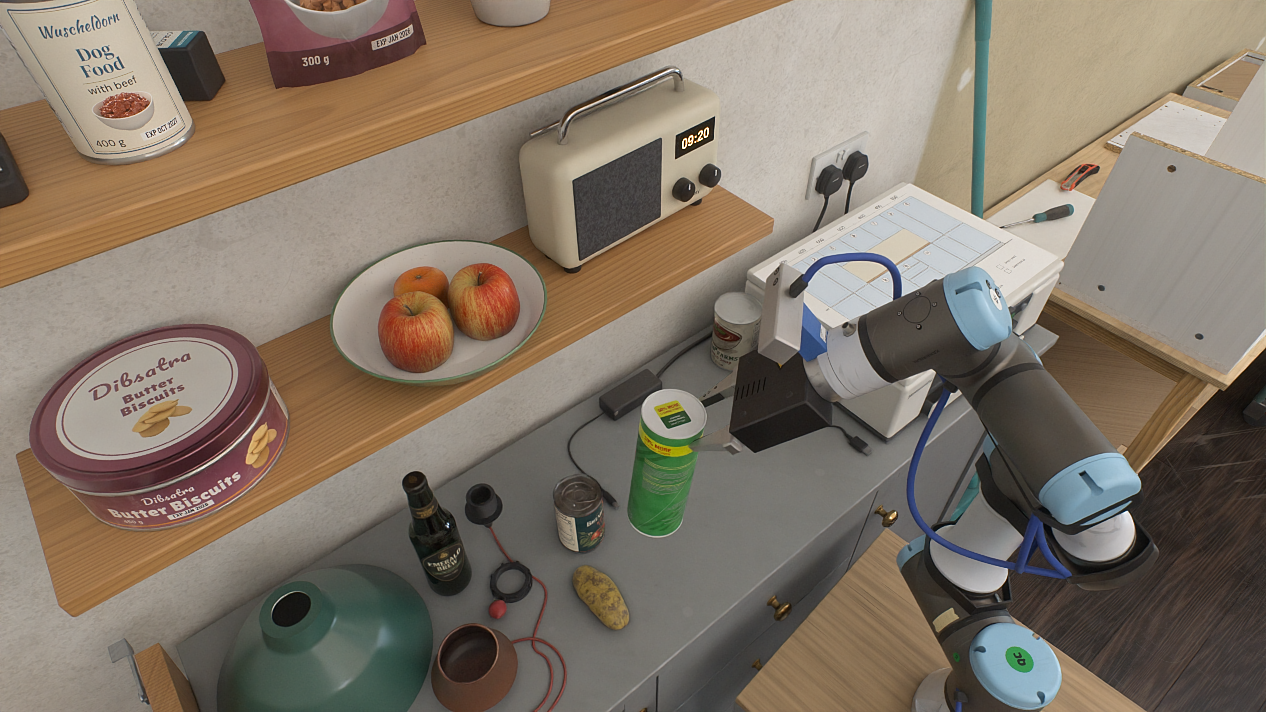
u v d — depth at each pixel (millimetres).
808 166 1320
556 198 805
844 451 1163
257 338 815
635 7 697
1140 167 1474
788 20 1073
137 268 697
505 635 966
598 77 912
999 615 876
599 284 883
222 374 681
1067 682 1012
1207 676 1703
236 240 740
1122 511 556
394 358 748
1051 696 804
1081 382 2094
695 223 966
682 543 1055
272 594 860
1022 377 588
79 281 672
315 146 532
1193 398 1618
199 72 562
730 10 713
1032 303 1247
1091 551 663
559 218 823
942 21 1333
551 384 1198
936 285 573
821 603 1093
